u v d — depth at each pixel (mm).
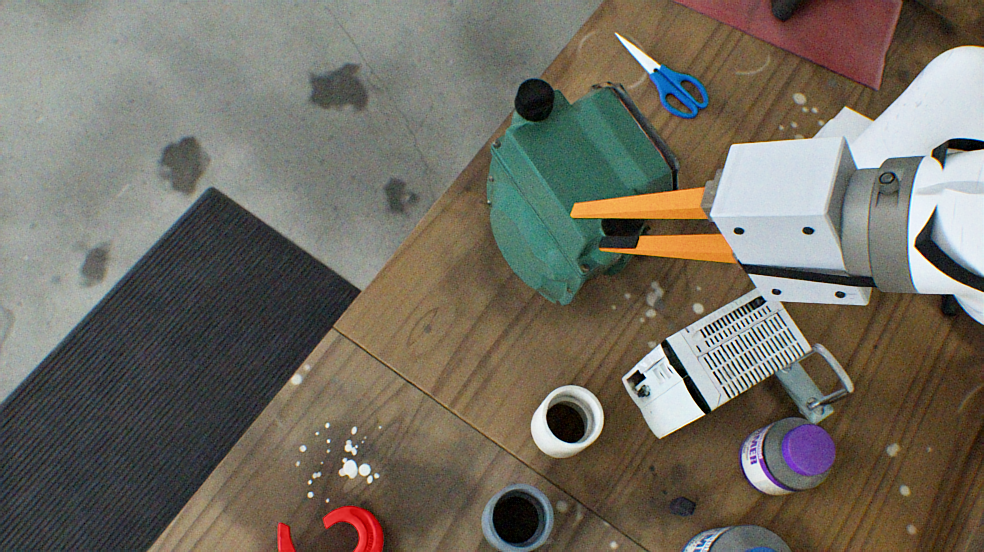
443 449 799
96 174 1775
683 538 804
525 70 2001
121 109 1829
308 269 1770
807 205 439
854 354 889
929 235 411
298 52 1933
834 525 828
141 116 1830
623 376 846
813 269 487
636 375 846
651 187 686
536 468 805
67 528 1551
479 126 1937
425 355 825
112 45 1874
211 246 1756
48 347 1651
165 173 1797
